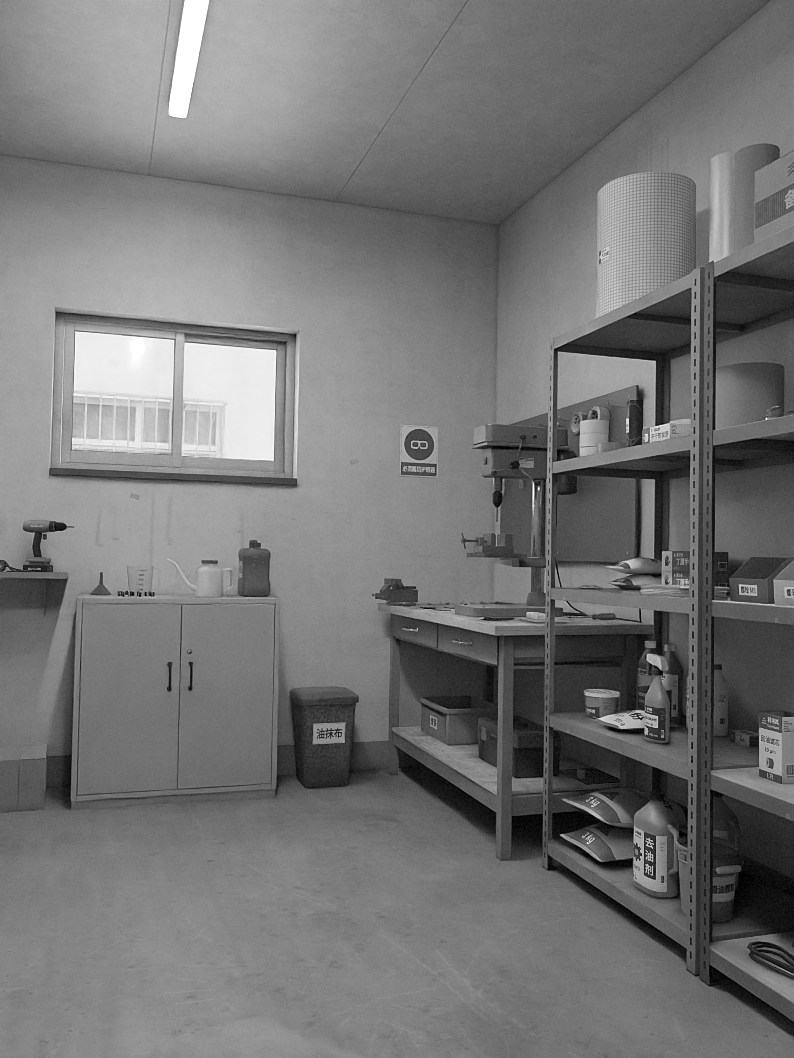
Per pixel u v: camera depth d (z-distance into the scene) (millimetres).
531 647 3445
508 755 3393
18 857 3318
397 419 4879
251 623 4186
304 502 4710
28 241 4331
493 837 3659
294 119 3901
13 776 3892
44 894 2965
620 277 3105
